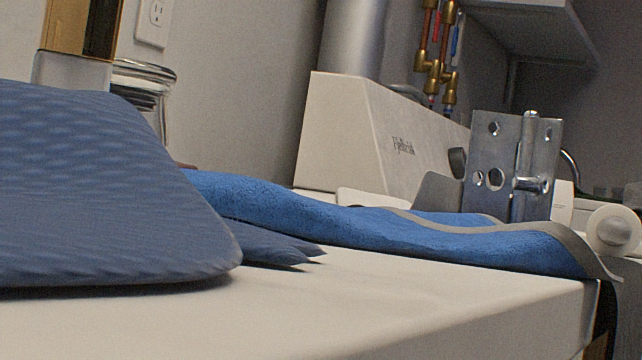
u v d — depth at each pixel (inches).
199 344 5.17
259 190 16.25
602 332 22.26
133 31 47.11
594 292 19.38
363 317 7.40
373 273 11.88
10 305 5.48
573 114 126.71
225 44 55.63
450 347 8.75
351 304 8.16
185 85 52.27
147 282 6.85
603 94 125.60
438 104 97.30
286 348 5.51
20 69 40.11
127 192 9.72
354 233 16.44
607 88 125.47
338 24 63.61
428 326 8.00
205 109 54.62
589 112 126.06
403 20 83.68
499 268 17.61
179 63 51.38
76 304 5.88
